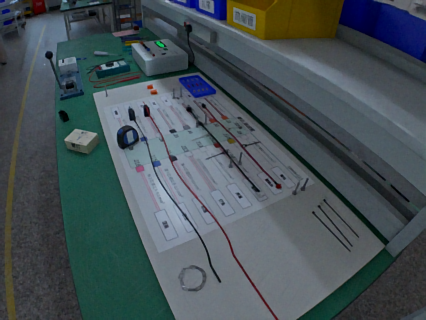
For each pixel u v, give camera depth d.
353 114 0.593
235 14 0.546
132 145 0.843
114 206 0.671
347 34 0.563
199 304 0.483
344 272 0.541
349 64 0.438
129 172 0.750
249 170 0.785
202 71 1.366
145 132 0.901
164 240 0.590
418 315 0.392
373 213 0.629
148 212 0.648
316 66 0.406
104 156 0.817
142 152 0.820
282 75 0.782
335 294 0.515
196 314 0.467
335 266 0.554
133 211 0.647
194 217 0.646
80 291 0.489
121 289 0.505
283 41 0.505
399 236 0.553
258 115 0.995
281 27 0.498
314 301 0.491
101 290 0.498
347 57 0.472
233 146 0.868
